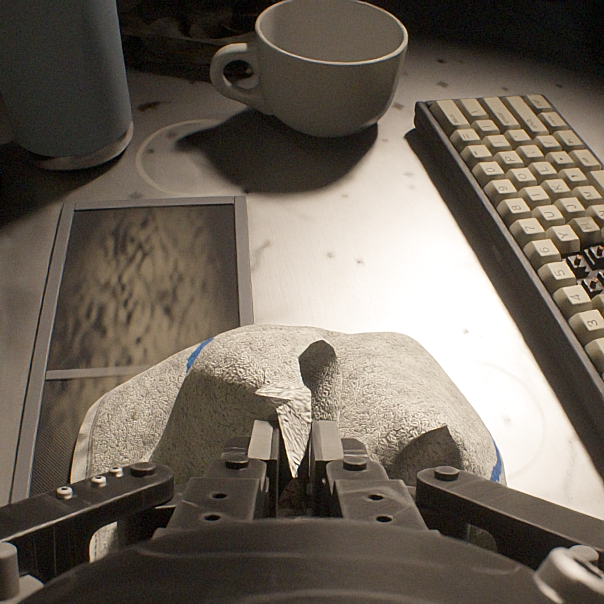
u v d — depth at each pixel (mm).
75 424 316
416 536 50
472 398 355
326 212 434
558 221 413
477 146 450
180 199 421
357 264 407
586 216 428
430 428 220
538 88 569
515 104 492
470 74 570
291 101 443
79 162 420
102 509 114
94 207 409
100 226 401
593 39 2695
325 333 314
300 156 468
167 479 128
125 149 454
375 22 481
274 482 147
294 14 478
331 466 141
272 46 422
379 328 378
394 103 525
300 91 434
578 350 353
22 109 387
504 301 402
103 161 430
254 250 405
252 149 468
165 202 418
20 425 314
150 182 435
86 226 400
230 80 523
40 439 308
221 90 459
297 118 454
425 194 457
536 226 404
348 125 458
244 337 210
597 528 113
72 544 109
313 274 398
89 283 372
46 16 341
